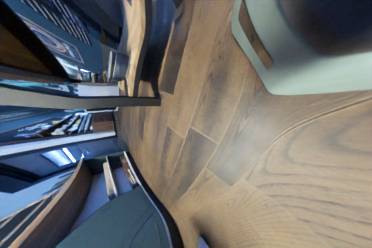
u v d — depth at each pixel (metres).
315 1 0.069
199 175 0.397
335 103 0.140
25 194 1.944
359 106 0.135
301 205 0.174
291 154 0.163
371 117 0.134
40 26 2.578
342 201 0.154
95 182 1.069
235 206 0.260
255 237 0.239
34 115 2.378
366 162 0.140
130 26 0.387
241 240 0.268
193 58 0.346
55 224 0.676
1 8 0.576
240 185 0.245
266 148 0.189
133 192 0.838
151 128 0.704
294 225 0.187
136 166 1.297
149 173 0.906
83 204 0.883
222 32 0.230
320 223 0.170
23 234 0.584
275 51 0.093
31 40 0.610
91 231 0.566
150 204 0.761
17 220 0.871
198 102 0.364
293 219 0.185
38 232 0.609
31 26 2.543
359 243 0.160
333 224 0.164
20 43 0.600
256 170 0.208
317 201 0.164
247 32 0.122
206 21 0.262
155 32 0.541
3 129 1.866
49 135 1.787
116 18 1.367
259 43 0.107
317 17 0.069
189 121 0.412
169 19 0.409
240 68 0.218
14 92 0.202
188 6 0.311
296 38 0.078
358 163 0.142
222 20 0.227
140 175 1.170
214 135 0.327
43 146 1.656
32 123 2.056
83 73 1.825
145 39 0.312
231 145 0.279
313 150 0.152
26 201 2.022
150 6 0.272
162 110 0.562
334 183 0.152
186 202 0.495
